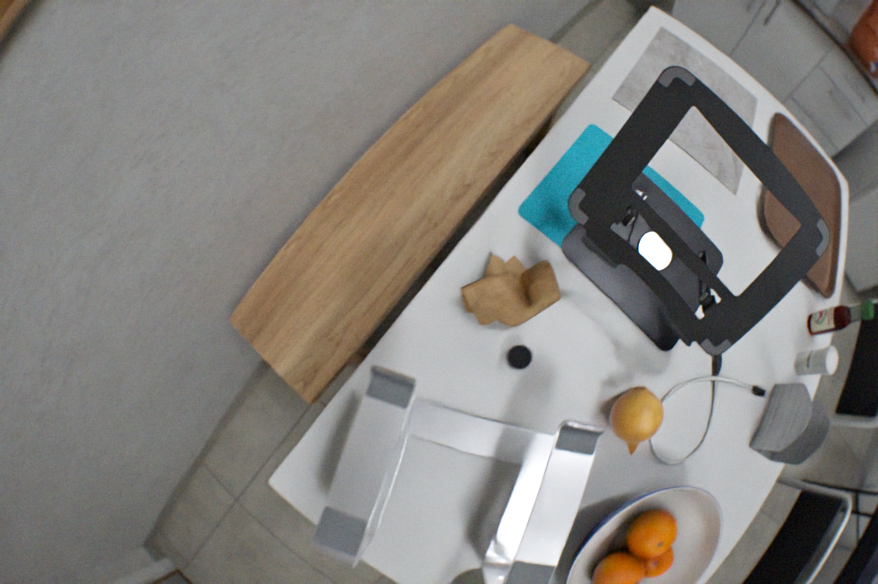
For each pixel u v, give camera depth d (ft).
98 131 1.005
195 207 1.854
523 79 3.099
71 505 1.506
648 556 1.059
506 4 3.132
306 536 3.486
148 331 1.977
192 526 3.480
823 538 0.897
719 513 1.065
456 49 3.088
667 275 1.606
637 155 1.180
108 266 1.436
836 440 3.042
